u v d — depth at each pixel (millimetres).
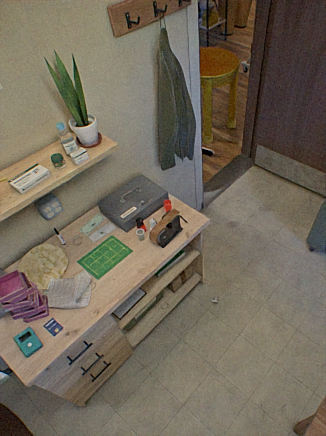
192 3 1697
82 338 1458
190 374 2143
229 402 2041
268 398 2054
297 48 2358
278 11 2285
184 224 1818
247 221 2951
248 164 3418
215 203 3093
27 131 1379
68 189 1709
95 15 1357
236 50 5076
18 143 1376
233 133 3769
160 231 1643
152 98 1829
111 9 1374
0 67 1202
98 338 1656
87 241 1748
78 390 1797
